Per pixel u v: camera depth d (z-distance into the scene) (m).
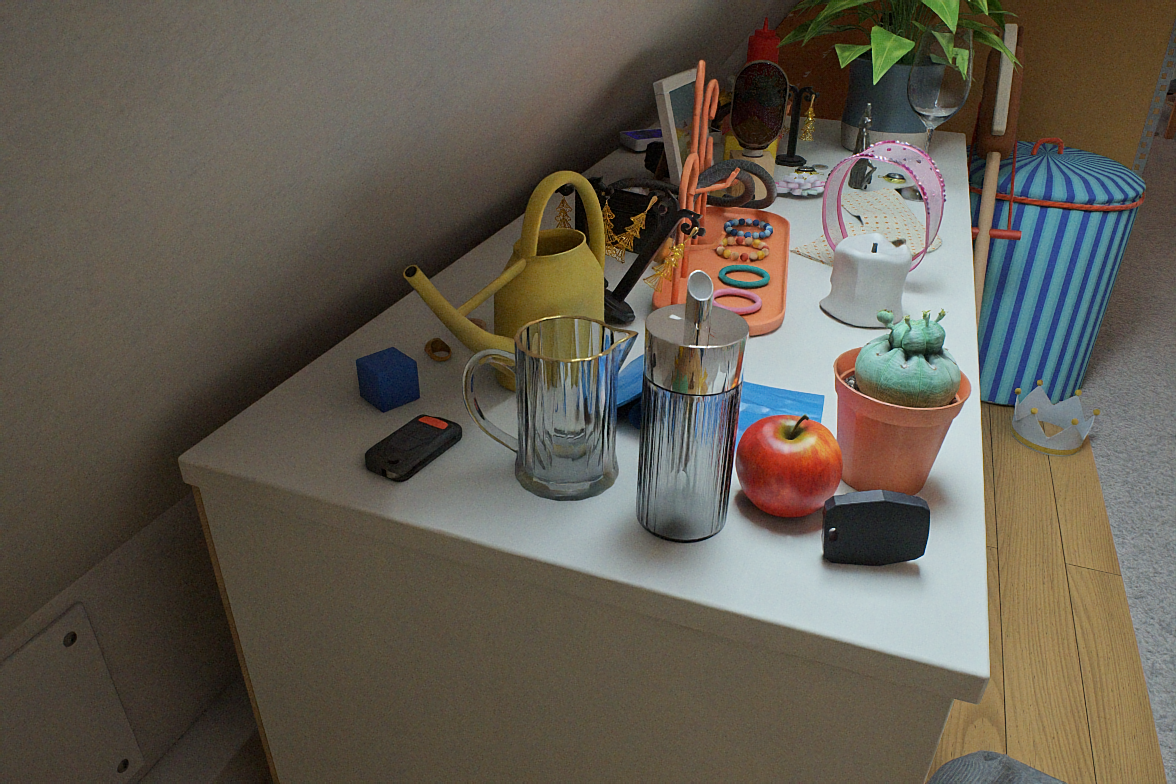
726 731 0.545
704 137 0.929
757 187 1.145
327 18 0.389
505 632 0.579
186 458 0.616
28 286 0.351
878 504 0.499
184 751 0.937
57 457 0.520
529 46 0.687
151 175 0.367
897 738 0.495
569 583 0.526
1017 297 1.750
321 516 0.585
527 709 0.610
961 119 2.042
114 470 0.633
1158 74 1.846
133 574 0.847
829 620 0.481
